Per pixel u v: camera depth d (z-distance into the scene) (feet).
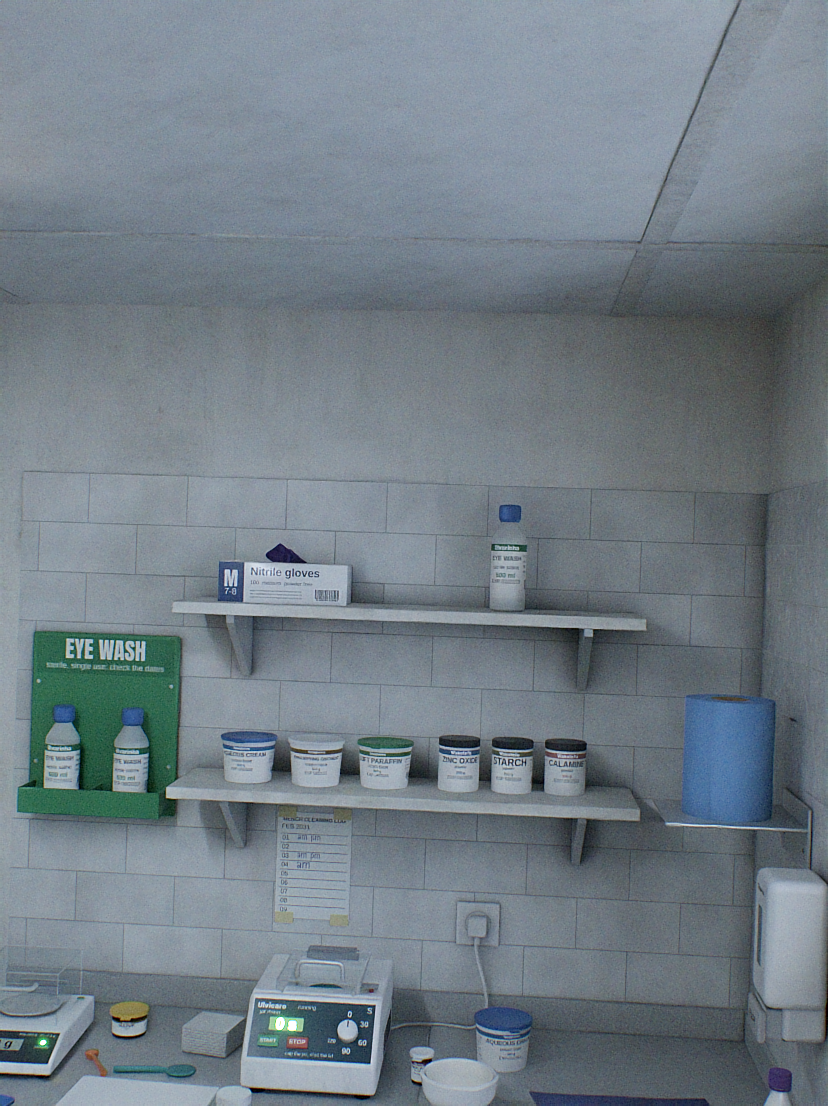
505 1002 8.560
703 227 6.207
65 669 8.743
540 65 4.222
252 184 5.736
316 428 8.684
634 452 8.535
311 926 8.674
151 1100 7.177
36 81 4.533
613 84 4.370
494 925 8.557
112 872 8.769
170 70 4.383
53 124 4.999
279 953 8.690
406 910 8.628
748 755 7.014
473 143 5.053
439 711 8.608
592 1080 7.744
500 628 8.578
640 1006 8.498
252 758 8.173
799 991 6.399
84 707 8.736
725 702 7.055
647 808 8.513
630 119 4.713
